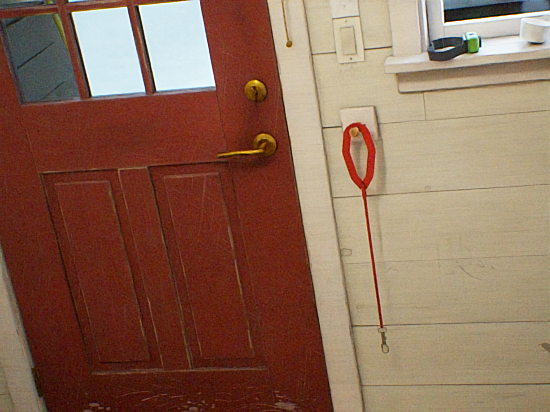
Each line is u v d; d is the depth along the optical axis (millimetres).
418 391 3175
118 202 3133
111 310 3284
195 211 3085
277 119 2912
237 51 2856
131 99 2976
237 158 2984
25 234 3228
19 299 3330
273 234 3060
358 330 3131
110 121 3017
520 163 2824
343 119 2850
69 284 3284
